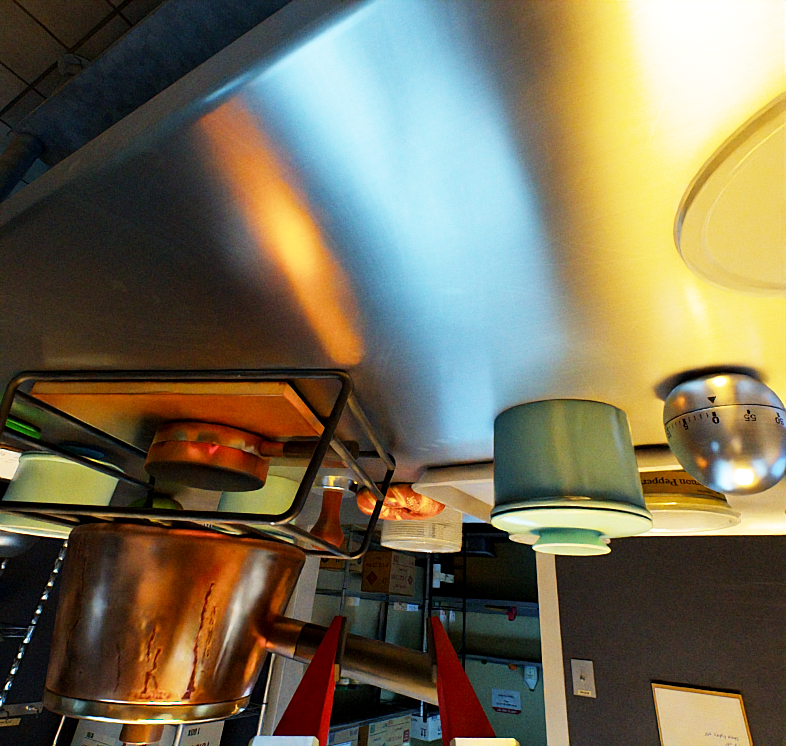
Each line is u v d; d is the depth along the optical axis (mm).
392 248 207
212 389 331
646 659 1558
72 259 232
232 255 219
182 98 161
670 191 169
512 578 5144
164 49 711
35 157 870
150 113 175
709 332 246
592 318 242
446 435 417
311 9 137
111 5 874
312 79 143
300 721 151
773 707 1367
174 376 335
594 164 162
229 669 300
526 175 168
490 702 4686
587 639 1663
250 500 579
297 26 135
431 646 198
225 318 270
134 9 877
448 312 247
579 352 273
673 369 283
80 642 283
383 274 223
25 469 505
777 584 1491
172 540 297
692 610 1562
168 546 296
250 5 650
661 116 145
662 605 1607
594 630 1666
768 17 120
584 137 153
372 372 317
